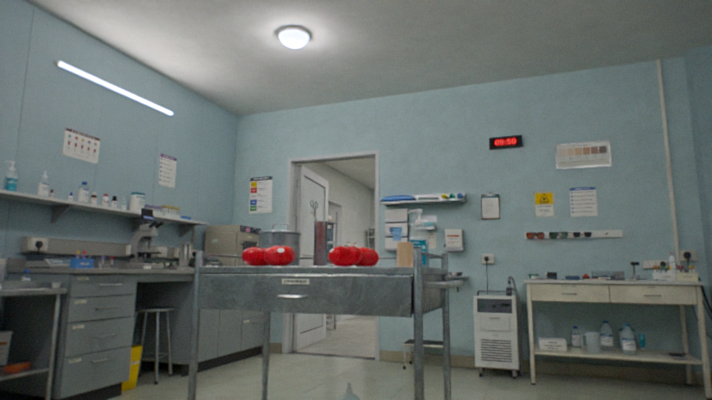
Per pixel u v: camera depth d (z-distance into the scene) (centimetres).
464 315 422.8
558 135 416.7
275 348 484.1
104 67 374.8
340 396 313.9
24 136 312.1
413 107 469.9
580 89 415.8
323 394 318.8
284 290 136.4
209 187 492.5
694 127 374.8
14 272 293.9
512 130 431.7
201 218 478.1
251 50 384.9
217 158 507.7
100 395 298.0
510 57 394.3
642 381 364.2
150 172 415.7
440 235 441.2
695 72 372.6
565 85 420.9
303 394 318.4
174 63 409.9
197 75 434.5
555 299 353.0
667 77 392.6
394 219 451.4
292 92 473.9
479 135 442.0
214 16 334.2
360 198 940.8
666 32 352.0
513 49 380.2
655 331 369.3
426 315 434.9
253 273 141.9
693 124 376.6
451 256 434.7
